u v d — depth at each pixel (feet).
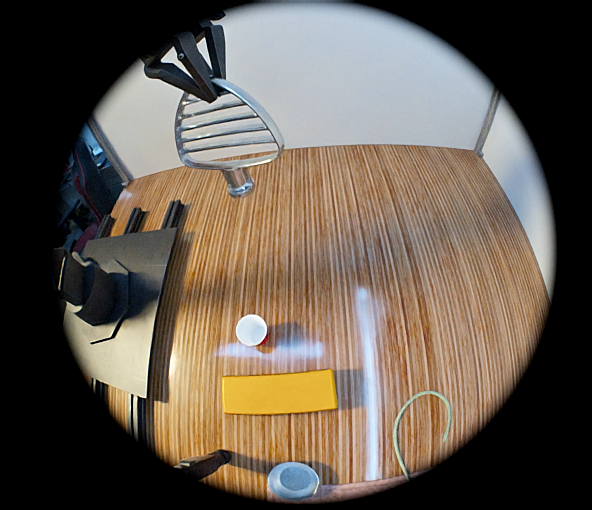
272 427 1.073
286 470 0.924
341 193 1.863
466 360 1.126
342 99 1.778
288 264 1.585
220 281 1.566
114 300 1.370
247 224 1.792
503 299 1.269
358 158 2.072
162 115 1.760
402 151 2.094
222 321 1.420
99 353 1.204
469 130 1.883
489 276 1.372
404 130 2.006
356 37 1.281
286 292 1.485
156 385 1.210
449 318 1.278
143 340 1.257
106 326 1.284
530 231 1.436
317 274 1.528
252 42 1.313
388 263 1.517
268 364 1.266
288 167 2.085
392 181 1.890
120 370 1.147
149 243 1.655
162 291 1.564
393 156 2.060
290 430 1.059
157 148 2.072
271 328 1.375
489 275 1.376
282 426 1.074
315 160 2.103
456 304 1.316
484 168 1.928
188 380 1.231
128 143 1.939
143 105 1.618
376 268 1.508
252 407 1.010
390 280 1.456
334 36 1.287
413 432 0.968
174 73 0.496
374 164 2.015
